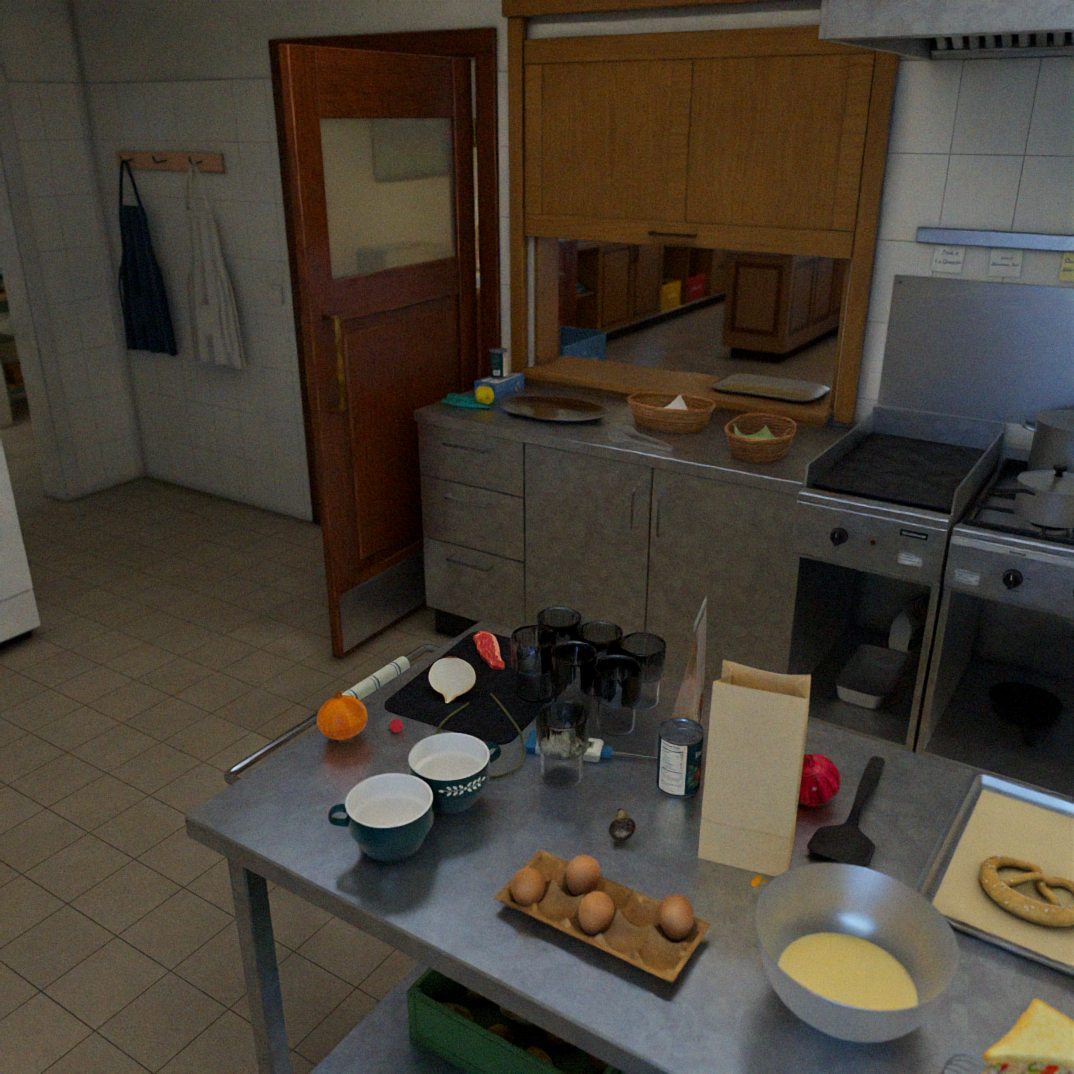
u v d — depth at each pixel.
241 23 4.208
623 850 1.408
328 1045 2.169
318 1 3.961
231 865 1.529
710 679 3.225
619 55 3.322
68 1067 2.119
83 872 2.667
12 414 6.644
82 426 5.232
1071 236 2.805
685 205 3.370
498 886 1.342
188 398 5.194
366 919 1.305
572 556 3.369
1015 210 2.875
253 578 4.370
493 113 3.675
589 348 7.227
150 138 4.722
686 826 1.456
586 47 3.375
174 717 3.357
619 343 8.923
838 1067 1.086
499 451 3.394
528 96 3.550
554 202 3.636
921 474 2.894
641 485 3.130
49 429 5.102
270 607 4.111
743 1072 1.081
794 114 3.088
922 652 2.739
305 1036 2.191
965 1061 1.057
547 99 3.521
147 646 3.807
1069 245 2.815
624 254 8.784
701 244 3.379
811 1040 1.118
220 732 3.275
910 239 3.053
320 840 1.428
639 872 1.367
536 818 1.473
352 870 1.371
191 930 2.477
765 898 1.184
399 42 3.795
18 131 4.643
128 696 3.478
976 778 1.534
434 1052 1.869
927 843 1.422
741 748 1.315
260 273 4.614
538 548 3.439
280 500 5.057
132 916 2.520
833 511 2.721
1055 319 2.906
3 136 4.578
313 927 2.486
